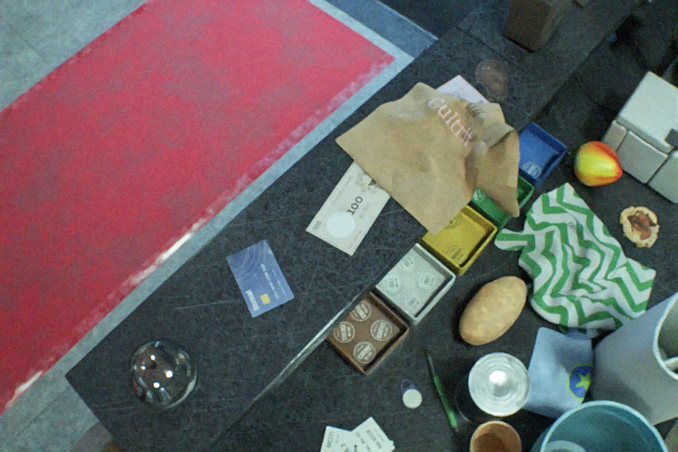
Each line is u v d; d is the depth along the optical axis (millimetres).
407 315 902
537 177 1024
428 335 912
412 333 914
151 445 618
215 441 622
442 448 837
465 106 767
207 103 2228
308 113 2195
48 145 2165
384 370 890
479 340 860
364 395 874
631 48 1168
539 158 1044
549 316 891
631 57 1157
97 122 2205
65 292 1901
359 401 870
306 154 777
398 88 822
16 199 2064
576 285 911
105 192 2067
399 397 872
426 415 859
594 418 757
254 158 2113
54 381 1773
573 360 844
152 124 2192
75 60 2353
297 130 2162
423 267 958
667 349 876
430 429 850
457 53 850
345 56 2315
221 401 640
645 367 689
